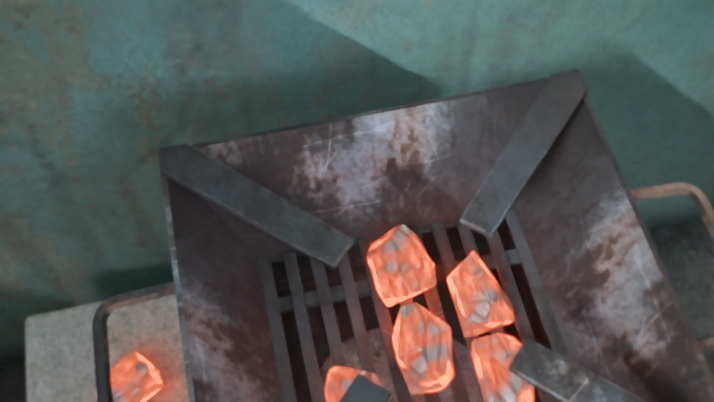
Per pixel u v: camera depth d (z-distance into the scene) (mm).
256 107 625
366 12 566
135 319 699
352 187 556
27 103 570
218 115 623
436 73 636
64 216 689
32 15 508
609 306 506
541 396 517
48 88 562
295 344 680
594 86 694
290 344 680
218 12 538
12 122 582
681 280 927
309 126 531
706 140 809
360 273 645
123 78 569
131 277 796
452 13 585
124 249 751
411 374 509
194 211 525
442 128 548
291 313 693
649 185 862
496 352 511
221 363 481
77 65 550
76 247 732
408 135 546
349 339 678
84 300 813
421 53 613
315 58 593
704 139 807
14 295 778
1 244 704
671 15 638
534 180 570
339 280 651
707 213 509
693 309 910
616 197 509
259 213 495
